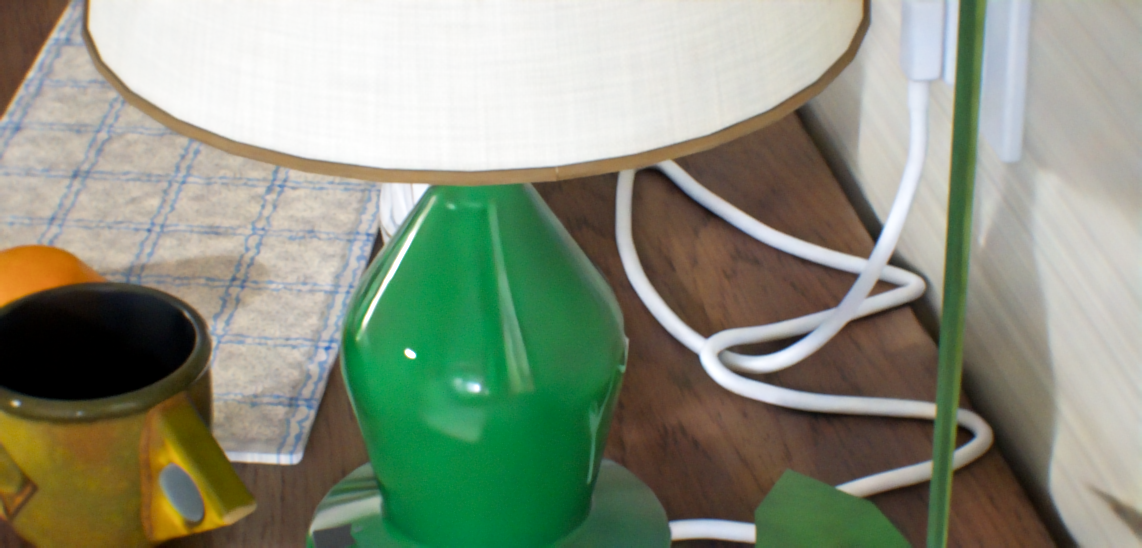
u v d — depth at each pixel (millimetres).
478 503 1083
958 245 808
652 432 1229
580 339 1066
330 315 1299
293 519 1179
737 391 1246
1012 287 1212
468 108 920
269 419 1231
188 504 1133
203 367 1131
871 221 1395
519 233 1059
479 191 1054
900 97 1330
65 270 1264
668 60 932
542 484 1084
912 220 1333
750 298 1316
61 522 1131
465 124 922
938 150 1286
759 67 952
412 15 913
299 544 1165
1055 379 1173
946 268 812
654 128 935
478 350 1054
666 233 1364
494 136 924
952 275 812
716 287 1324
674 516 1179
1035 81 1158
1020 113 1173
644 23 925
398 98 921
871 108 1375
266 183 1398
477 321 1054
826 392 1252
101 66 989
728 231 1365
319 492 1195
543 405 1061
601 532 1123
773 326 1281
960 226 806
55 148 1429
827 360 1273
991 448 1216
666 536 1135
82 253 1345
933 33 1182
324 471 1207
